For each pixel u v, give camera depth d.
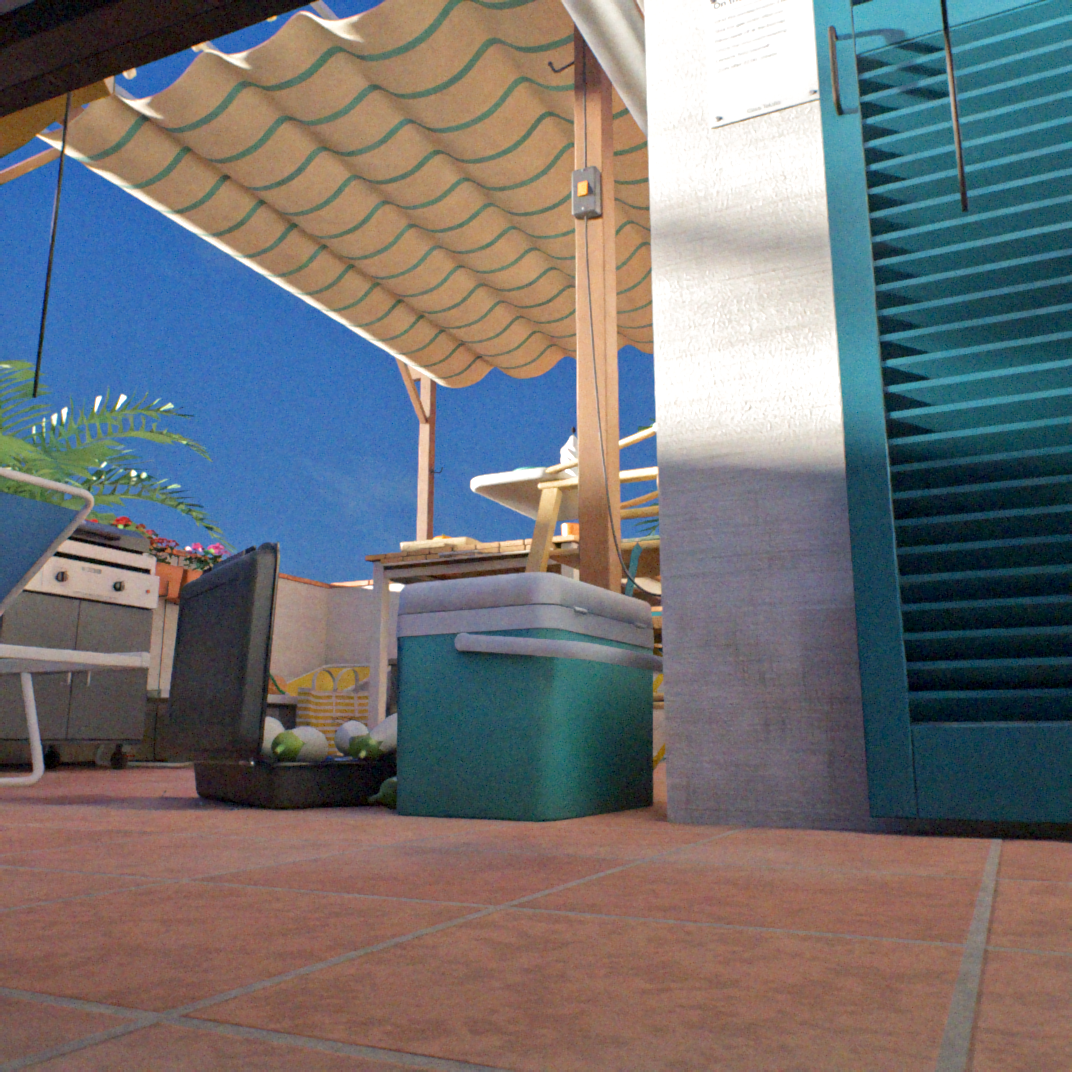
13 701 3.363
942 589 1.198
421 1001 0.425
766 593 1.350
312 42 2.983
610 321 2.111
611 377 2.083
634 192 3.705
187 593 1.949
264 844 1.068
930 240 1.287
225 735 1.603
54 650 2.176
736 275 1.462
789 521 1.355
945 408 1.227
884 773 1.173
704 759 1.343
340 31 2.852
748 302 1.445
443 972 0.478
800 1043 0.366
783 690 1.314
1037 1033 0.378
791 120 1.472
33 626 3.460
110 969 0.485
